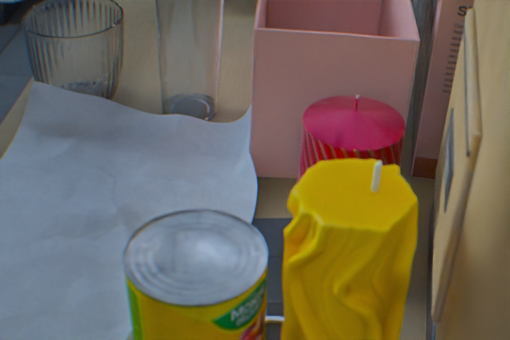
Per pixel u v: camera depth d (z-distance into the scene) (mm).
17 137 624
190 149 656
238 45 805
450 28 595
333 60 589
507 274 391
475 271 400
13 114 653
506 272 390
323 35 574
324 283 406
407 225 409
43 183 591
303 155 538
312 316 426
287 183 645
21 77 2026
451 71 618
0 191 574
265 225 600
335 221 382
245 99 729
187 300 393
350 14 817
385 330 456
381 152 522
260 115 609
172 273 405
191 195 611
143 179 616
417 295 573
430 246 588
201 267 412
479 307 409
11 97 1948
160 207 594
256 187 620
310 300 422
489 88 386
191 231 431
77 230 558
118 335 493
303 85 598
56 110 640
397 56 594
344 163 419
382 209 395
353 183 407
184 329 401
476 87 425
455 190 431
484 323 413
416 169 675
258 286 417
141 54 762
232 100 725
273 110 608
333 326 424
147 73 737
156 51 771
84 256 540
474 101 413
